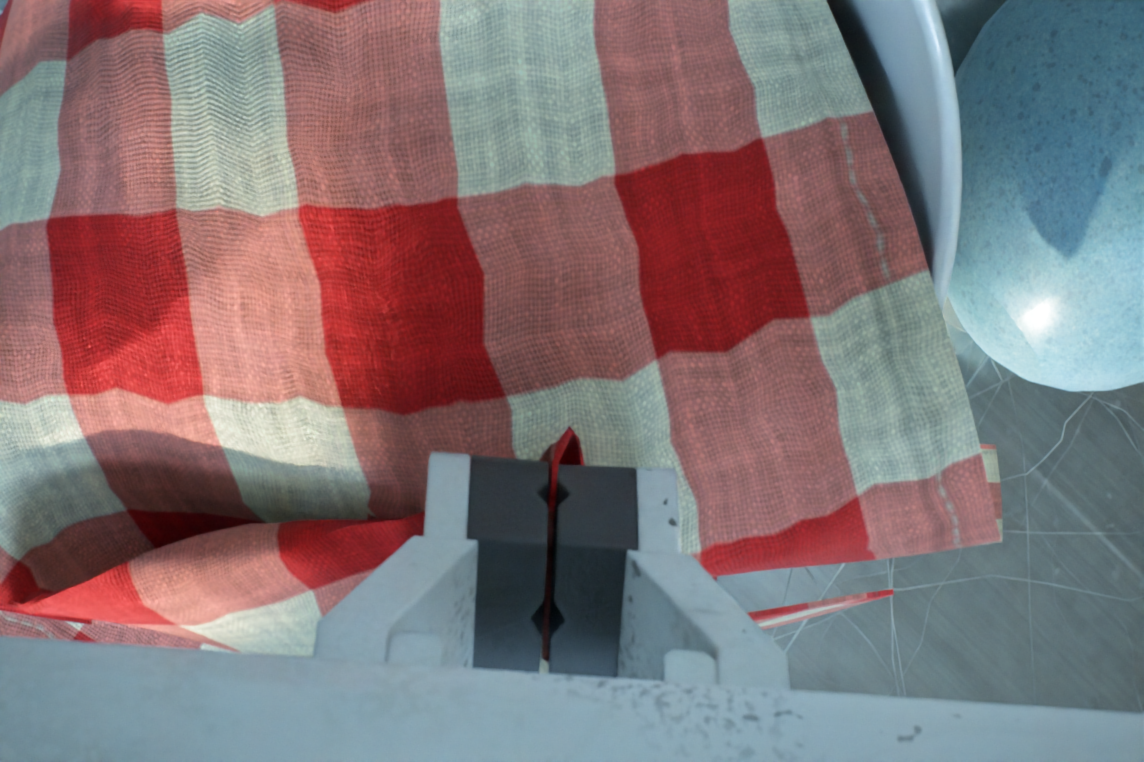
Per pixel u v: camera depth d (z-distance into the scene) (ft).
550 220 1.018
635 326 1.023
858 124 1.061
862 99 1.068
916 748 0.814
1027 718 0.833
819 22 1.080
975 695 1.495
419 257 1.006
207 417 1.048
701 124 1.043
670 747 0.806
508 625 0.953
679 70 1.043
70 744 0.787
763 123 1.051
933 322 1.027
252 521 1.089
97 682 0.810
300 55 1.008
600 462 1.019
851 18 1.119
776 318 1.031
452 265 1.008
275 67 1.013
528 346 1.014
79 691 0.806
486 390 1.010
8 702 0.800
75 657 0.821
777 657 0.887
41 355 1.065
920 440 1.027
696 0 1.051
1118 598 1.497
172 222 1.048
